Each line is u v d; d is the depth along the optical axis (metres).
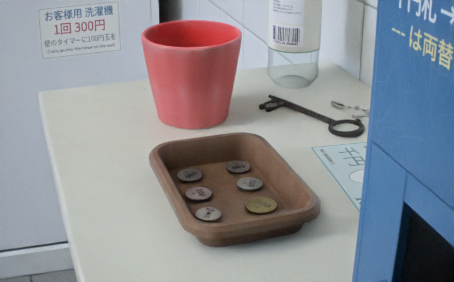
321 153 0.685
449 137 0.339
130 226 0.562
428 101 0.353
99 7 1.627
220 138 0.658
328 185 0.625
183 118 0.729
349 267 0.507
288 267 0.509
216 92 0.720
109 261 0.515
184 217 0.526
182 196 0.561
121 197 0.605
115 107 0.797
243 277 0.498
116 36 1.669
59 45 1.633
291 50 0.823
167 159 0.642
